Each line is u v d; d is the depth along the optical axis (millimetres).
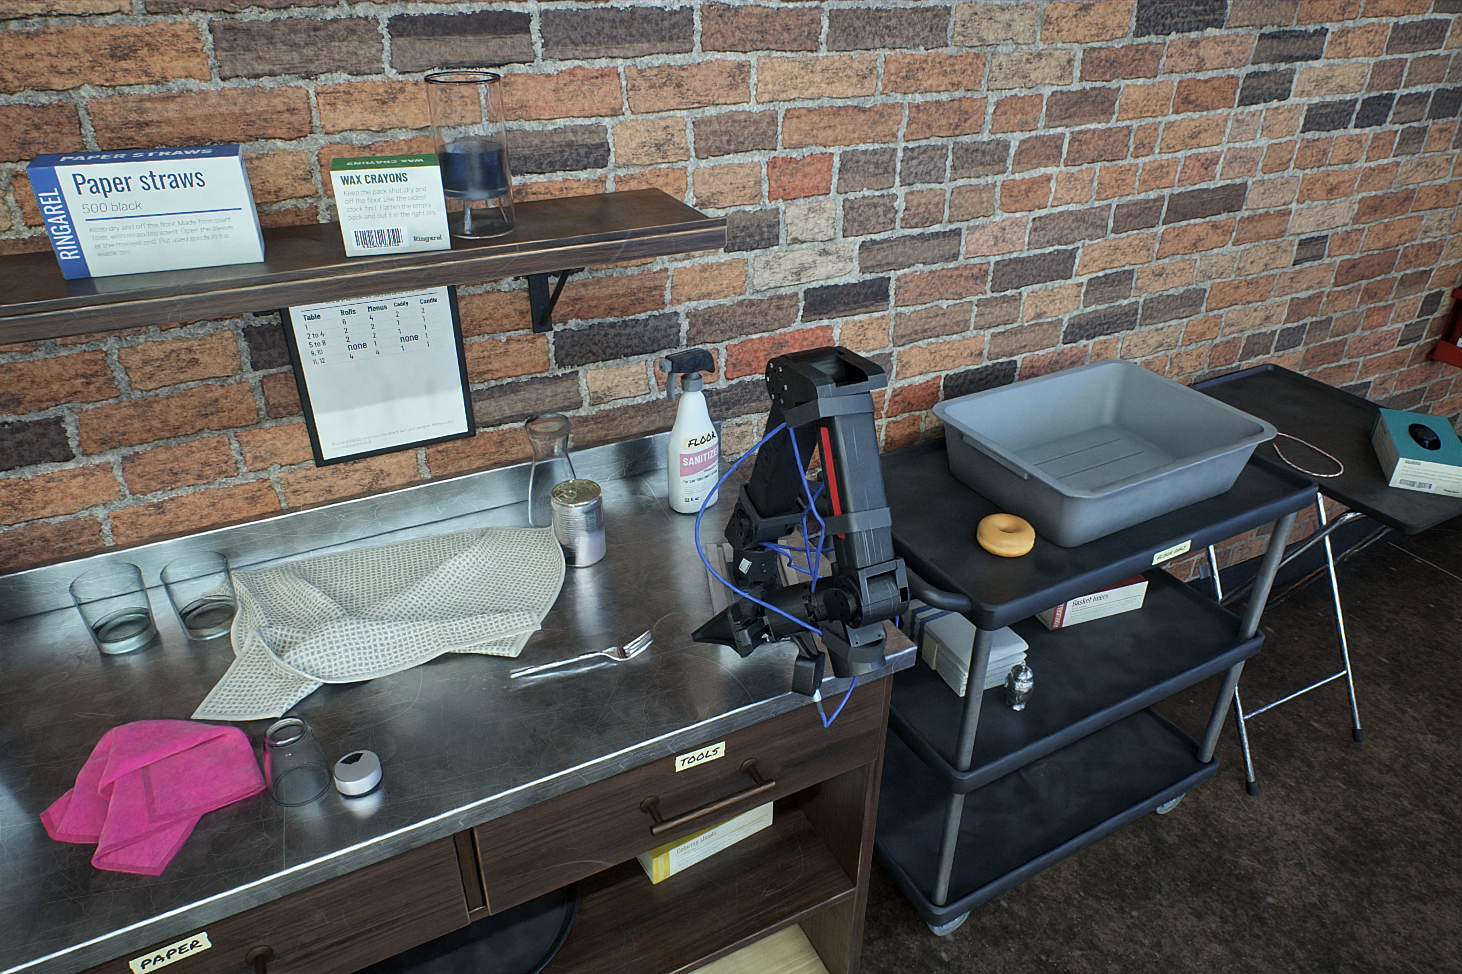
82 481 1305
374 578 1410
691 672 1247
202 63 1158
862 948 1923
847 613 1048
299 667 1220
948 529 1677
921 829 1990
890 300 1798
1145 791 2085
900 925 1968
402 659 1254
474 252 1165
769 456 1170
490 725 1162
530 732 1153
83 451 1289
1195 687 2591
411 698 1200
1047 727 1757
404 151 1302
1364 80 2127
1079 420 1990
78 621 1323
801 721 1279
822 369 1062
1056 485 1553
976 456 1737
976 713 1578
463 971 1430
